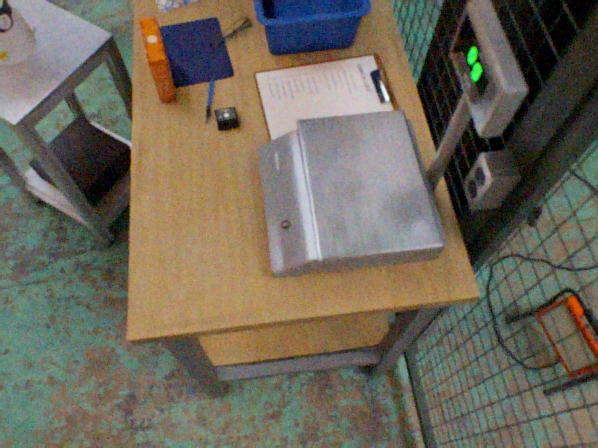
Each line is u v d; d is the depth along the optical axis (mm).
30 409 1714
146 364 1786
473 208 895
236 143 1123
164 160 1099
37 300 1887
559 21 1158
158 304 950
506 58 676
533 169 806
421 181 960
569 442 1693
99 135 1928
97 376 1765
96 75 2396
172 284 969
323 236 904
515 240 2032
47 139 2222
